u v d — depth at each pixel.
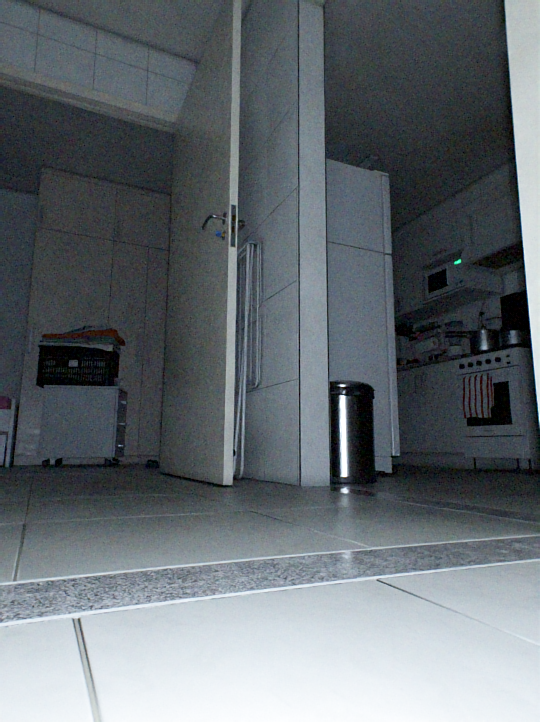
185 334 2.417
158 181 4.626
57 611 0.422
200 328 2.185
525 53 0.973
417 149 4.114
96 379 3.833
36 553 0.654
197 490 1.623
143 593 0.473
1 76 2.709
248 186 2.590
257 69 2.606
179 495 1.453
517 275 4.099
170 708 0.267
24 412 4.026
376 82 3.375
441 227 4.377
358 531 0.837
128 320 4.493
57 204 4.402
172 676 0.304
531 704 0.277
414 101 3.556
